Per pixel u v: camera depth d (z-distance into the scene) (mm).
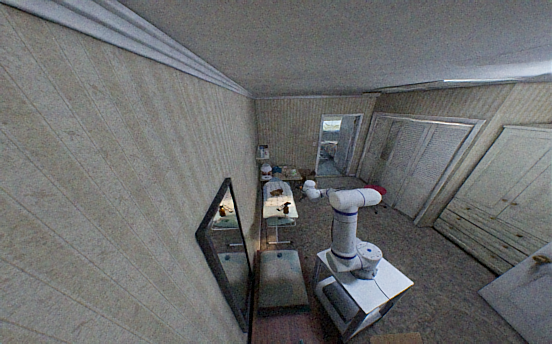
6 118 143
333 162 5455
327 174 4561
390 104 3005
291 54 474
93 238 206
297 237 2450
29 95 158
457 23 304
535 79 1290
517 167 1615
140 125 295
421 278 1848
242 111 1566
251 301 1388
